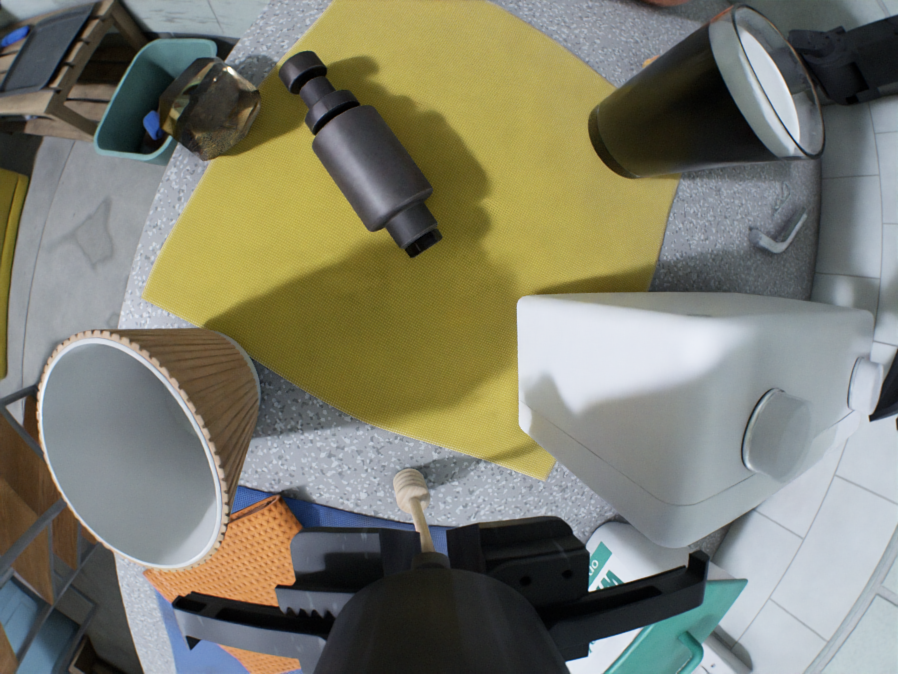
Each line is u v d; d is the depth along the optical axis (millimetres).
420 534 188
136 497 135
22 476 603
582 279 254
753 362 110
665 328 115
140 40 528
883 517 182
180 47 600
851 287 282
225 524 116
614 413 147
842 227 297
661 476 120
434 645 51
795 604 236
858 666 122
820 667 166
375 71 195
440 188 221
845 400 150
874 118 215
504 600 74
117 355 132
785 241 293
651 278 268
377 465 242
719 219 281
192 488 163
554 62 220
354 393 229
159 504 143
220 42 654
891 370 143
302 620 90
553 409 200
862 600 165
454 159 219
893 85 154
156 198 174
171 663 222
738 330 105
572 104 230
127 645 1010
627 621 89
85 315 836
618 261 258
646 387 127
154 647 215
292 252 206
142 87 642
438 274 230
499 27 205
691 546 350
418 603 66
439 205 222
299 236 205
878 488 200
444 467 254
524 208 236
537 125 227
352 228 212
